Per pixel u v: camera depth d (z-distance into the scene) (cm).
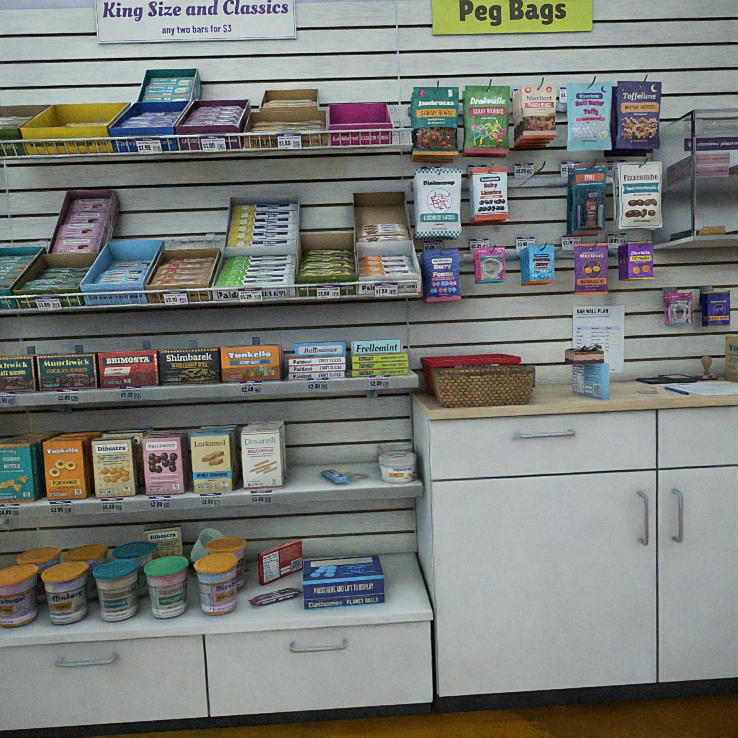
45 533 199.3
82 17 186.7
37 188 190.4
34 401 165.6
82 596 166.0
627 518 165.0
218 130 154.6
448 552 163.7
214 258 174.5
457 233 179.6
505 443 161.9
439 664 166.2
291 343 197.4
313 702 165.6
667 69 195.8
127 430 183.5
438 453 161.4
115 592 162.9
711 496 165.4
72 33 187.4
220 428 181.5
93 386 166.6
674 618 167.9
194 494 171.6
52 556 177.3
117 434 180.5
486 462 162.1
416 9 190.5
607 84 178.2
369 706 173.6
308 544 203.1
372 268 166.8
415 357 199.5
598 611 166.8
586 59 193.9
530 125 177.8
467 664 166.5
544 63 193.5
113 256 178.5
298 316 196.8
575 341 201.0
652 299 201.1
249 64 189.8
